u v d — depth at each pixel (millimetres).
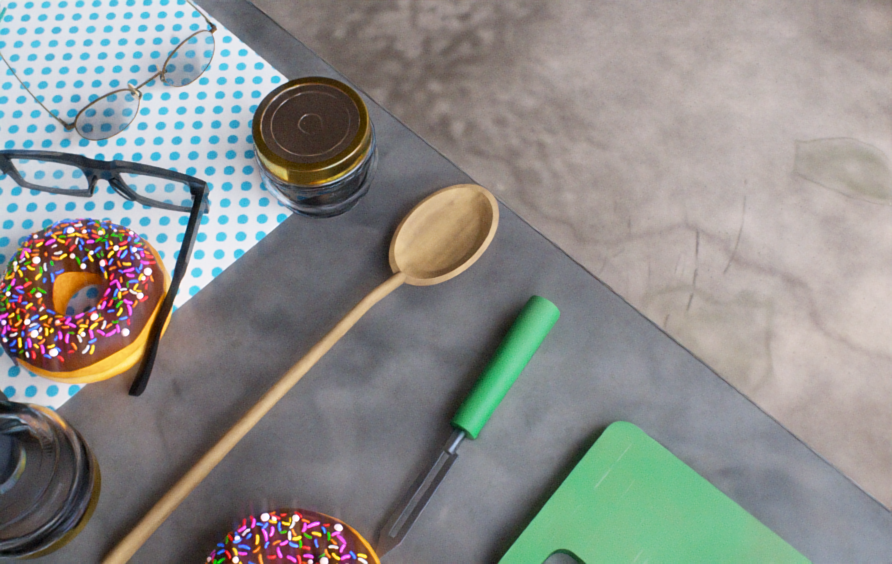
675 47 1782
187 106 652
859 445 1399
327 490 521
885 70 1748
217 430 539
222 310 577
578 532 496
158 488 523
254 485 523
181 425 541
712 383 549
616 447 519
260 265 592
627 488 508
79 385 552
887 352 1472
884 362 1463
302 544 463
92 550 507
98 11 697
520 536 496
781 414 1424
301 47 680
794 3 1833
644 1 1841
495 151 1670
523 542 494
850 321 1498
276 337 567
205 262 591
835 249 1563
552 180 1638
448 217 601
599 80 1745
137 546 498
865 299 1517
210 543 508
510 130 1692
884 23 1805
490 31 1808
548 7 1836
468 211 601
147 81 619
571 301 576
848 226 1584
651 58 1770
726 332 1492
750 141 1673
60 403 547
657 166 1649
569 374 553
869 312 1506
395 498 519
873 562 499
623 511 502
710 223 1591
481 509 515
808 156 1656
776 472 523
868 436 1406
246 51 676
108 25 690
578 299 577
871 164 1645
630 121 1698
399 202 613
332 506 517
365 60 1777
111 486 524
